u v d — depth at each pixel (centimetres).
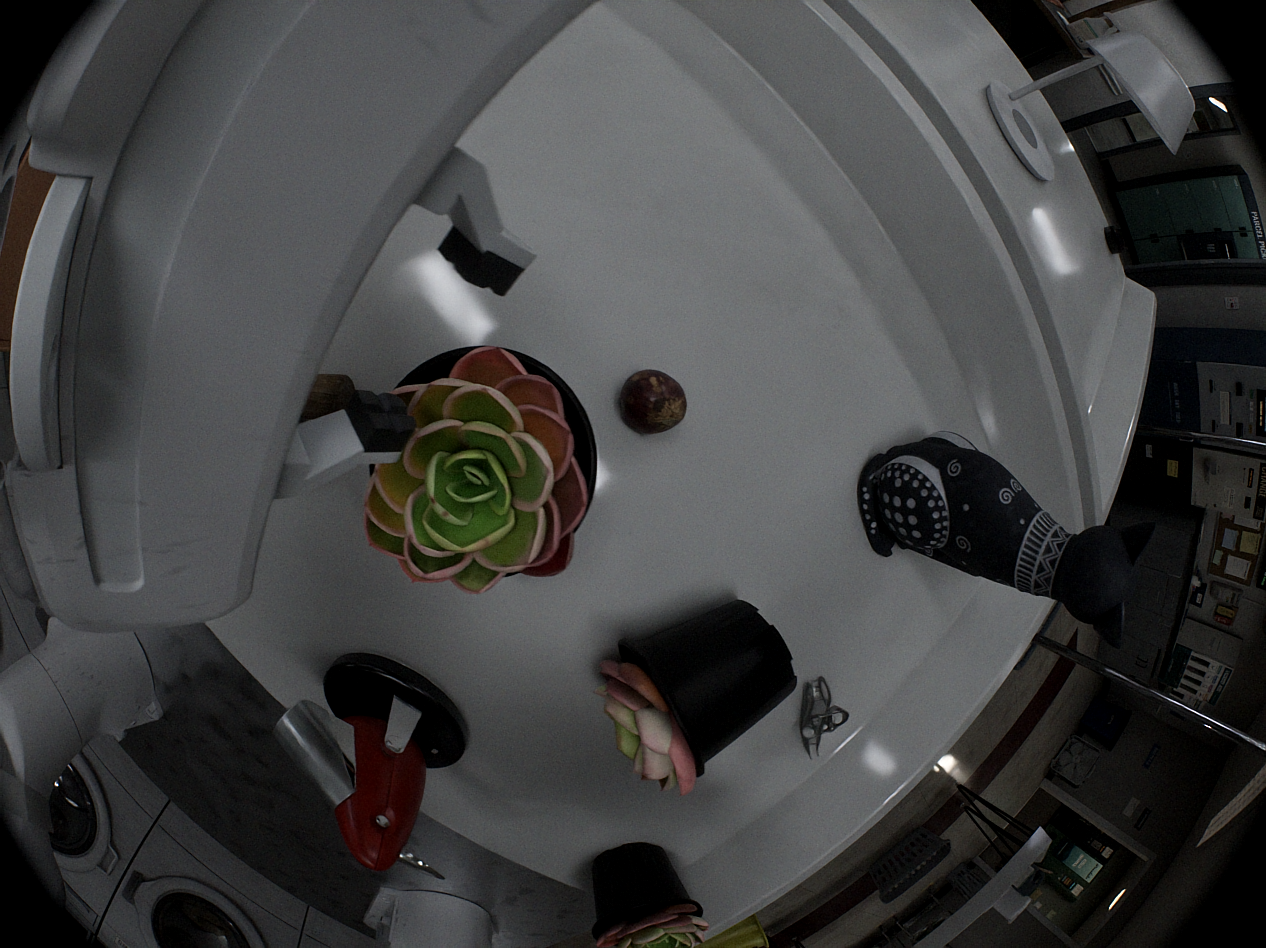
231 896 57.7
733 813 38.9
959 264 30.5
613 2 24.7
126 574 5.7
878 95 24.3
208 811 27.9
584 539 31.0
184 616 8.0
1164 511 144.4
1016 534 22.9
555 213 27.4
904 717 39.0
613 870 32.9
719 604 34.2
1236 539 88.9
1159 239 151.6
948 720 36.0
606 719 33.5
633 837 36.5
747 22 24.7
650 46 26.3
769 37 25.0
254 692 29.1
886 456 34.6
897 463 31.6
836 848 33.6
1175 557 133.4
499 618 30.4
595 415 30.0
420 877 35.6
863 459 35.5
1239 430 64.6
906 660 41.0
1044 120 39.7
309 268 5.7
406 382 18.8
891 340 34.8
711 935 32.6
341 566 27.3
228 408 6.1
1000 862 324.9
